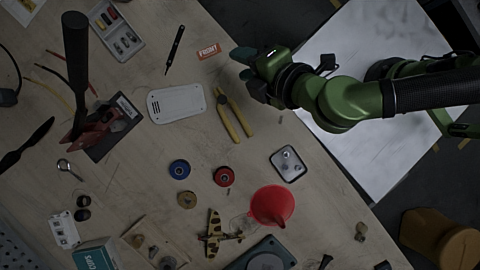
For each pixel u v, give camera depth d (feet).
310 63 2.057
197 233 1.874
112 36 1.622
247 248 1.907
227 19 4.396
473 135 1.658
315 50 2.041
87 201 1.733
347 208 1.880
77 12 0.634
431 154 4.921
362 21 2.009
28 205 1.805
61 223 1.740
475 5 2.765
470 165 4.998
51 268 1.801
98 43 1.635
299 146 1.791
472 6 2.767
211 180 1.811
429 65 1.427
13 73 1.642
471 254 3.894
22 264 1.556
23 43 1.611
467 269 3.945
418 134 2.183
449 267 3.916
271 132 1.769
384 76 1.942
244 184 1.823
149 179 1.798
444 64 1.321
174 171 1.702
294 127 1.768
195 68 1.686
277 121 1.758
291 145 1.741
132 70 1.673
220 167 1.764
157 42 1.649
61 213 1.760
